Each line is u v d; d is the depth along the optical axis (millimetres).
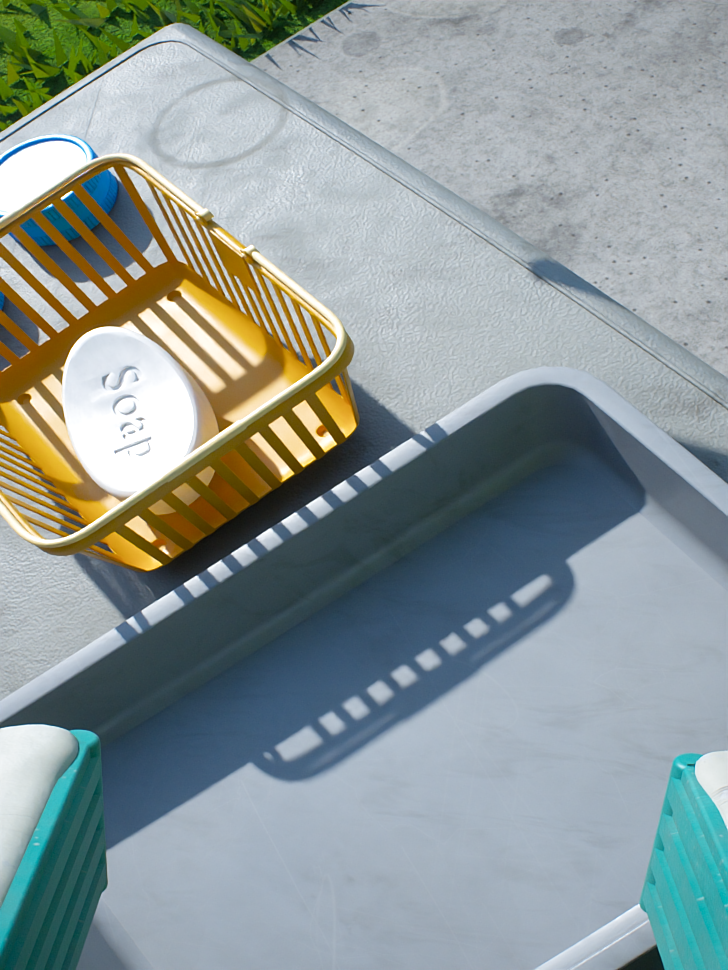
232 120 681
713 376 539
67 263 662
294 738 507
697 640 484
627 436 490
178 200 552
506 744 484
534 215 1530
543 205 1534
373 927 463
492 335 575
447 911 459
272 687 519
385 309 596
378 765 493
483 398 508
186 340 612
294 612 530
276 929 471
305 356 562
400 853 474
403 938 458
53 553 488
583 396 500
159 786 511
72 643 556
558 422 524
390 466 505
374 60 1724
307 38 1780
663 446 479
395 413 568
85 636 556
